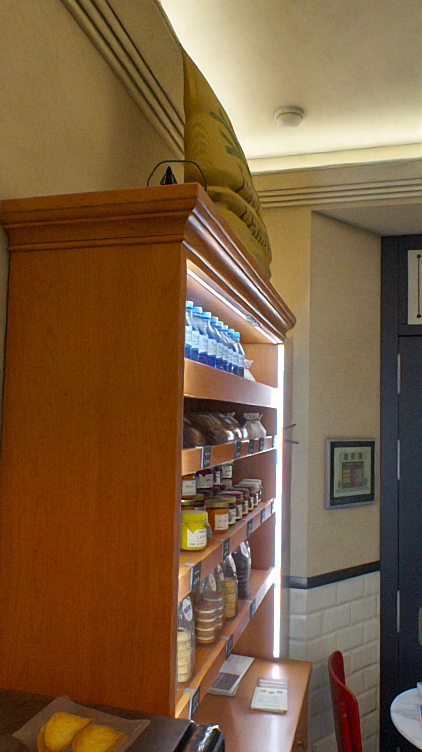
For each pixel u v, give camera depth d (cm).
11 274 111.2
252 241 155.3
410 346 276.6
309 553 241.9
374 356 277.0
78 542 103.5
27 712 88.8
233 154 153.5
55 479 105.6
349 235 267.8
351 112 217.8
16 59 114.1
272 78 197.2
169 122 188.4
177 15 167.3
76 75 137.4
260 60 187.4
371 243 278.8
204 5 163.0
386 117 220.8
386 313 280.6
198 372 118.0
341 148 246.9
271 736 162.7
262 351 223.3
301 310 248.6
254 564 218.3
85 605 102.3
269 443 201.8
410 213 251.8
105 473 103.0
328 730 245.5
